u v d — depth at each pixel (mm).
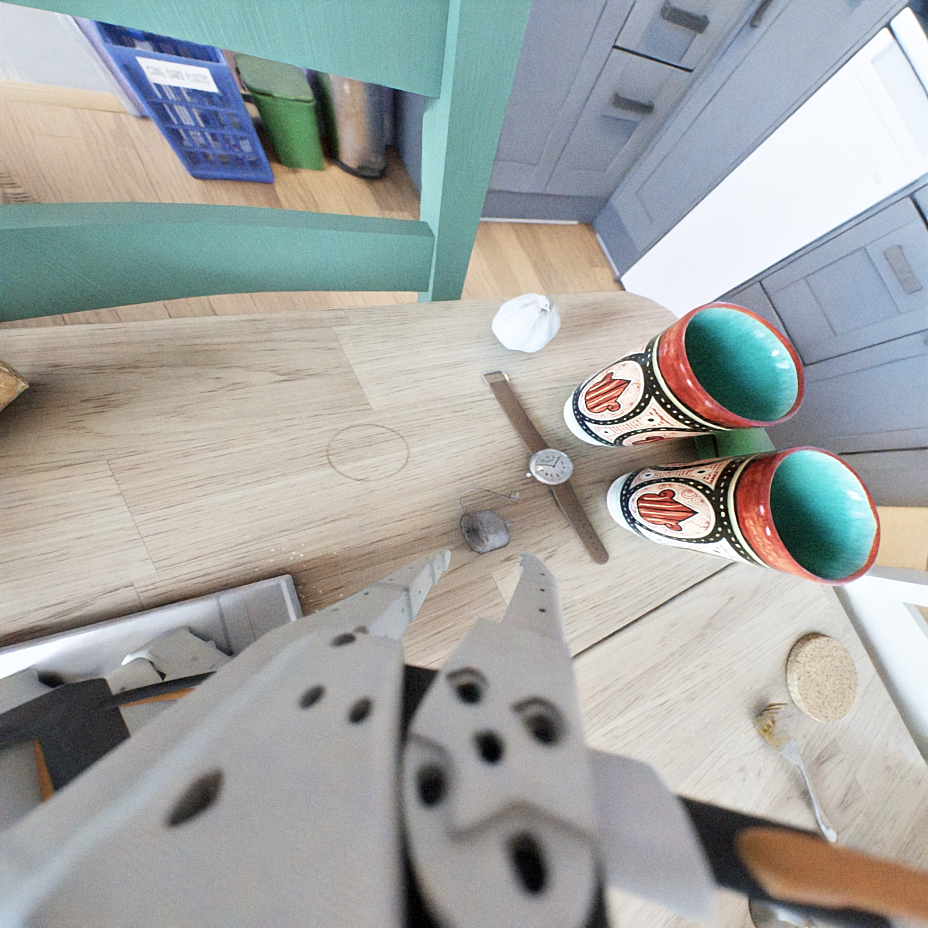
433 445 168
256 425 144
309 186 965
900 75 599
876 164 652
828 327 818
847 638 243
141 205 129
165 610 112
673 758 176
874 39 596
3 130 744
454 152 131
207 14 87
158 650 98
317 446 150
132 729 74
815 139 706
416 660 145
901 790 230
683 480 141
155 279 155
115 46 606
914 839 225
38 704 60
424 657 146
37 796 56
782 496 151
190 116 735
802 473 138
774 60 712
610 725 168
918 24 558
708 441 209
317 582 139
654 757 173
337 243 163
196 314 801
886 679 296
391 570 149
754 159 803
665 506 144
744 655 207
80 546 117
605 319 229
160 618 111
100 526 120
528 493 180
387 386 167
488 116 122
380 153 980
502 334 175
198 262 154
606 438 171
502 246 1166
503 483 177
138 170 821
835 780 212
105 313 740
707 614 203
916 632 254
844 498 130
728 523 116
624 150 989
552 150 922
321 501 146
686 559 207
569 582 177
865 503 125
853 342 790
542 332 168
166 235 136
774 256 849
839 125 671
